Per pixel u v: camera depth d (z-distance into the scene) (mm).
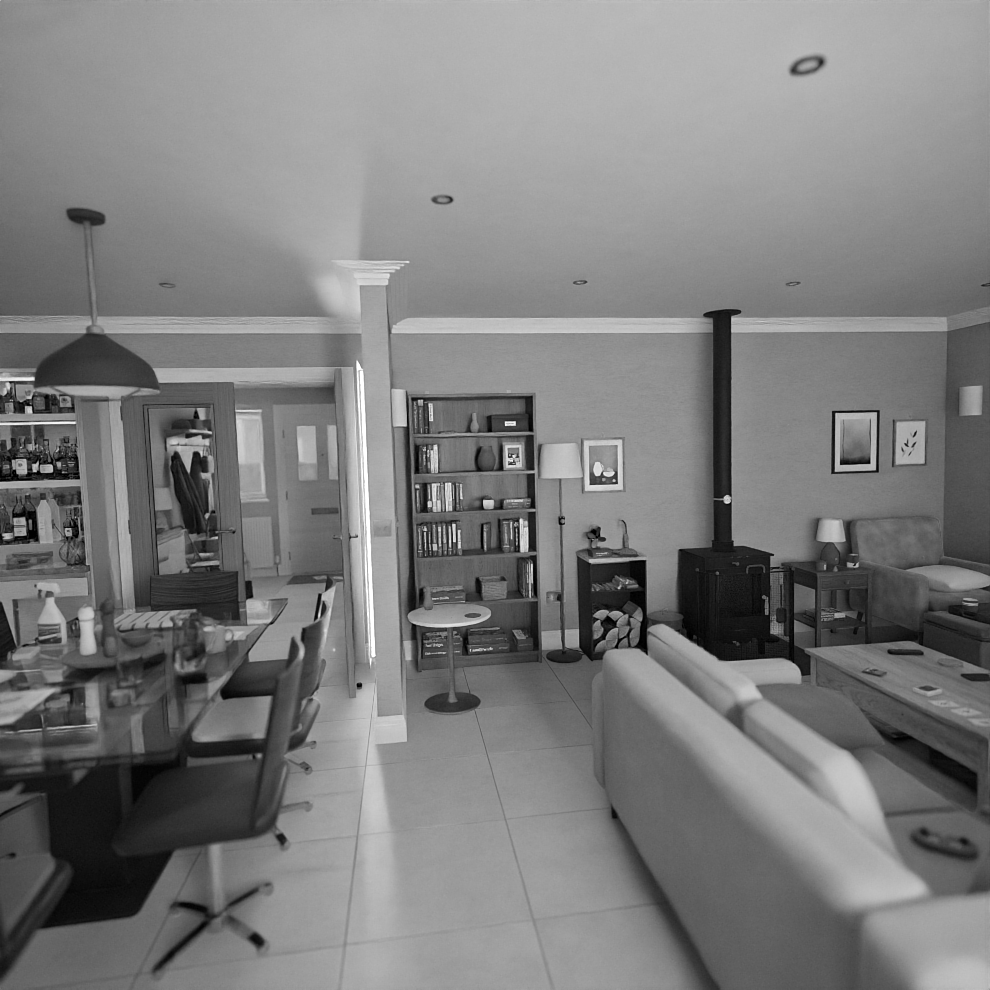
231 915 2261
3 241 2857
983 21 1533
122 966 2054
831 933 1234
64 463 4391
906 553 5211
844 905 1203
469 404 4873
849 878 1229
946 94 1849
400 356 4803
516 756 3350
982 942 1067
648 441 5120
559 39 1542
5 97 1735
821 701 2421
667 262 3443
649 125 1965
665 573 5213
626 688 2336
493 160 2171
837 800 1504
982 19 1525
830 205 2683
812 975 1296
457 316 4676
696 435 5174
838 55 1643
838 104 1881
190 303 4075
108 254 3066
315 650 2621
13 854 2598
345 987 1944
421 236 2915
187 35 1495
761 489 5284
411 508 4888
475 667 4730
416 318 4685
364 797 2997
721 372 4796
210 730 2578
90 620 2601
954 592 4734
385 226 2774
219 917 2150
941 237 3166
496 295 4070
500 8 1429
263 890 2325
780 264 3551
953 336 5372
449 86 1725
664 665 2424
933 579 4687
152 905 2325
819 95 1828
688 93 1794
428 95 1766
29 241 2863
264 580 8245
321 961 2045
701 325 5096
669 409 5127
